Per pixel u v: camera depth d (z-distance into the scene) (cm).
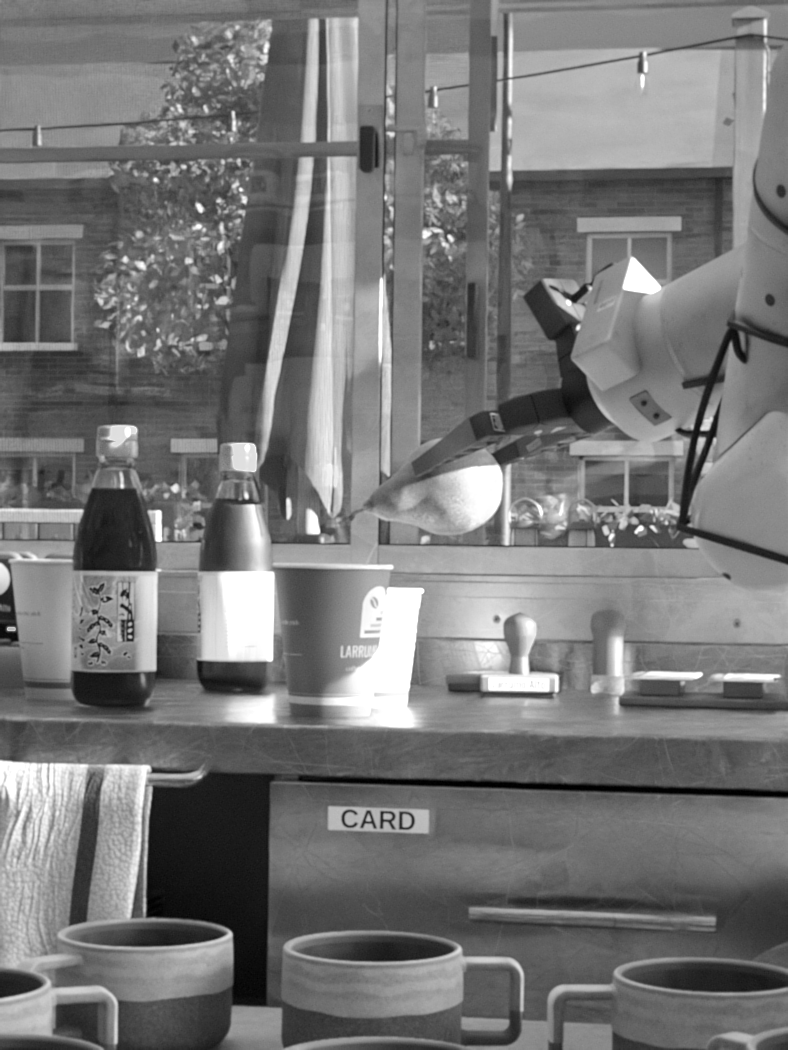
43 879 145.1
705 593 191.6
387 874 145.6
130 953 121.6
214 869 197.9
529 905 143.9
